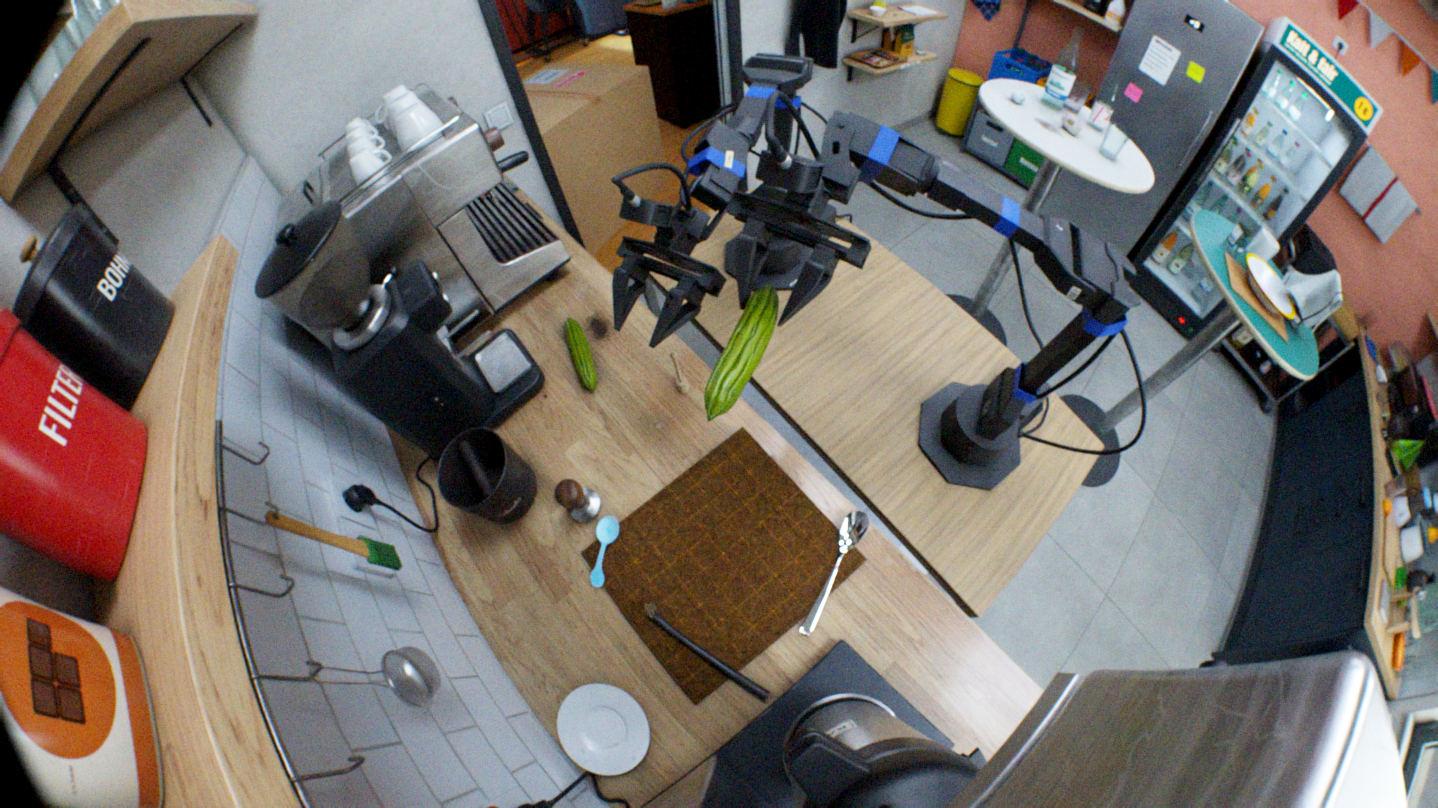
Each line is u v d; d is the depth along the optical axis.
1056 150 0.870
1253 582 1.251
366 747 0.248
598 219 2.109
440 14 0.711
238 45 0.325
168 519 0.083
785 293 0.927
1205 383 1.812
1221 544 1.423
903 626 0.620
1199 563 1.403
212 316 0.162
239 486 0.284
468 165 0.589
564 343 0.855
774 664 0.605
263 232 0.554
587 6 3.489
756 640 0.617
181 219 0.271
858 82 2.087
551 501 0.717
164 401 0.112
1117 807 0.056
